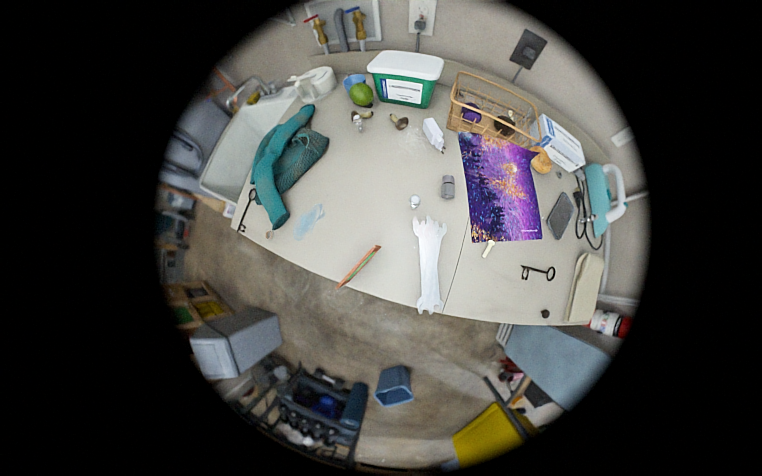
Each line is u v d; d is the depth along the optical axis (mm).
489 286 300
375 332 1121
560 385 308
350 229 317
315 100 373
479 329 1119
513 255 309
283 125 301
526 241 313
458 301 296
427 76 245
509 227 317
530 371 543
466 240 314
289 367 1031
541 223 320
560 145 282
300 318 1124
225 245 1206
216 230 1230
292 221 319
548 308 288
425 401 999
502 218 320
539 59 184
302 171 320
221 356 419
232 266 1174
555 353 460
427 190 329
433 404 989
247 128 571
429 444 845
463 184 331
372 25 225
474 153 343
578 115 255
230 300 1113
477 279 303
